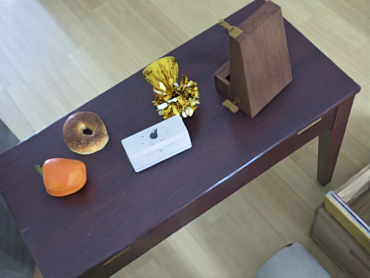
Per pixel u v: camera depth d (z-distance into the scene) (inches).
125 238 38.56
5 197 41.88
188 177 40.31
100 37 74.97
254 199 58.93
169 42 72.54
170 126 39.67
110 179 41.25
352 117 62.30
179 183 40.16
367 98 63.29
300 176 59.49
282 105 42.30
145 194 40.13
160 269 56.50
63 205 40.72
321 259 54.44
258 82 39.51
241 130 41.70
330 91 42.28
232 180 41.48
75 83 71.38
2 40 77.66
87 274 38.10
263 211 58.05
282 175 59.89
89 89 70.48
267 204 58.39
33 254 39.03
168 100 41.08
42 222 40.25
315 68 43.63
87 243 38.82
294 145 43.68
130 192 40.41
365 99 63.27
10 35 77.93
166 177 40.59
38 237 39.67
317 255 54.71
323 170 54.77
